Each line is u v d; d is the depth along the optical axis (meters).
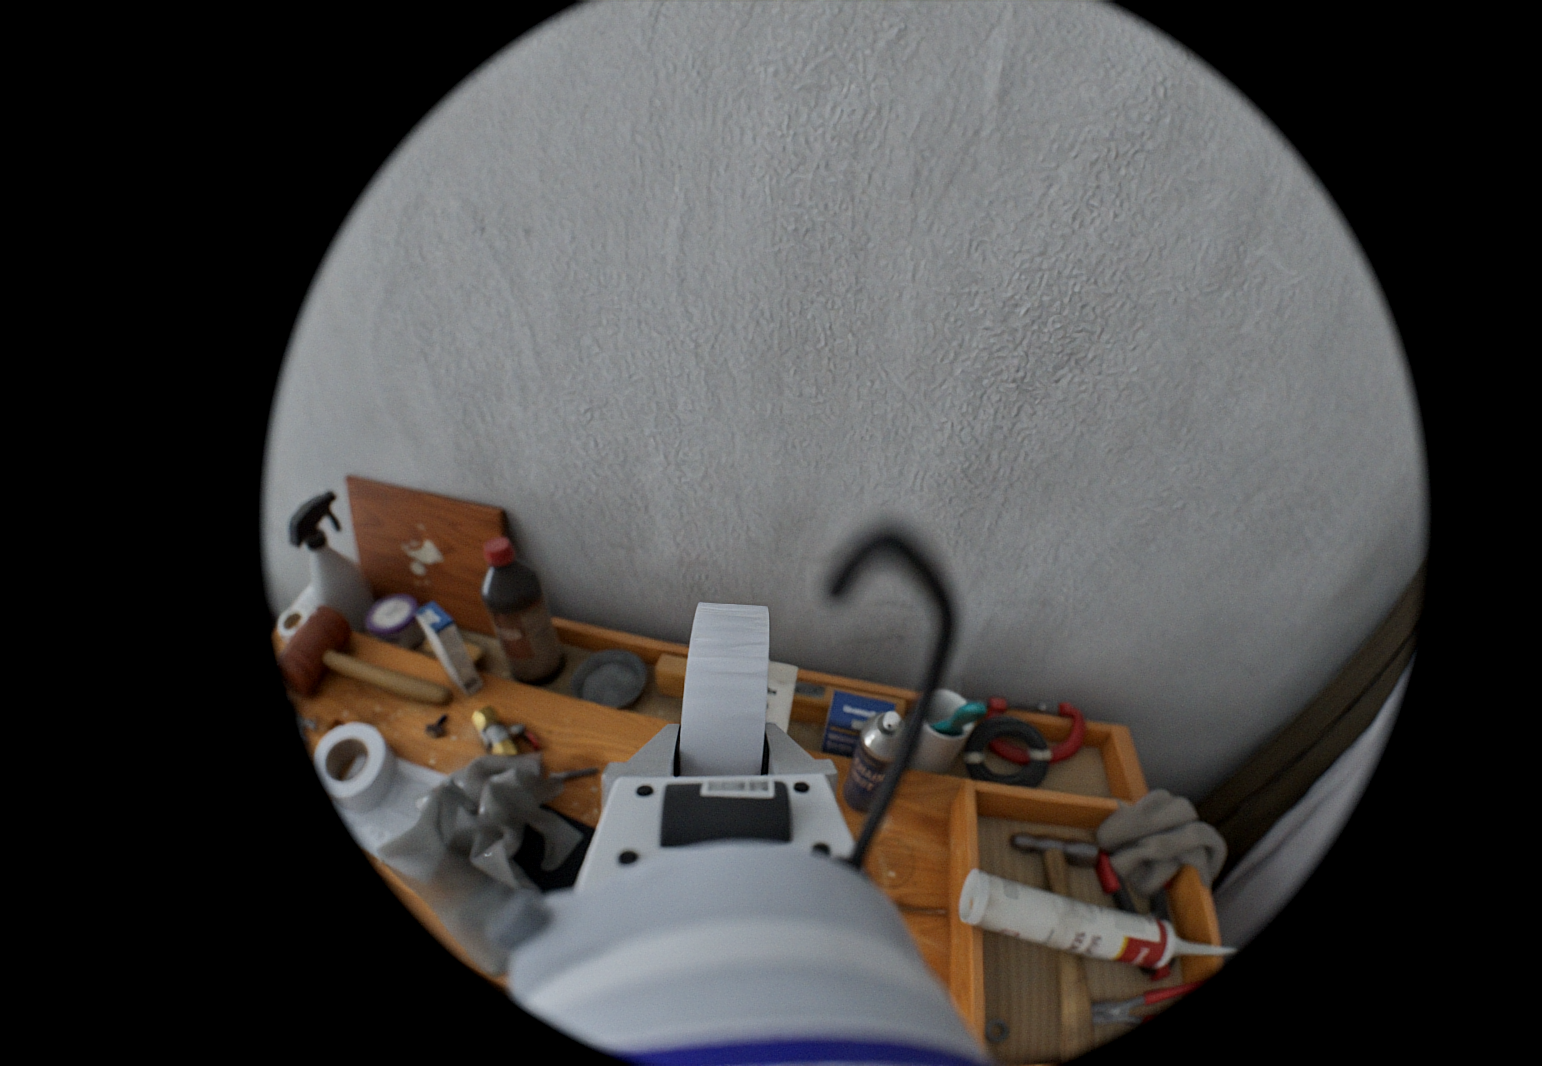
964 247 0.444
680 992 0.064
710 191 0.443
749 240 0.463
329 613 0.605
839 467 0.592
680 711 0.722
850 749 0.655
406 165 0.434
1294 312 0.429
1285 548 0.577
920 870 0.551
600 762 0.596
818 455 0.586
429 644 0.692
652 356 0.541
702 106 0.402
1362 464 0.500
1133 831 0.550
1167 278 0.436
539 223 0.469
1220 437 0.511
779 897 0.090
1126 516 0.580
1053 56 0.350
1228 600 0.633
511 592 0.607
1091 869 0.562
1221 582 0.617
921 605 0.700
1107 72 0.349
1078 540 0.607
